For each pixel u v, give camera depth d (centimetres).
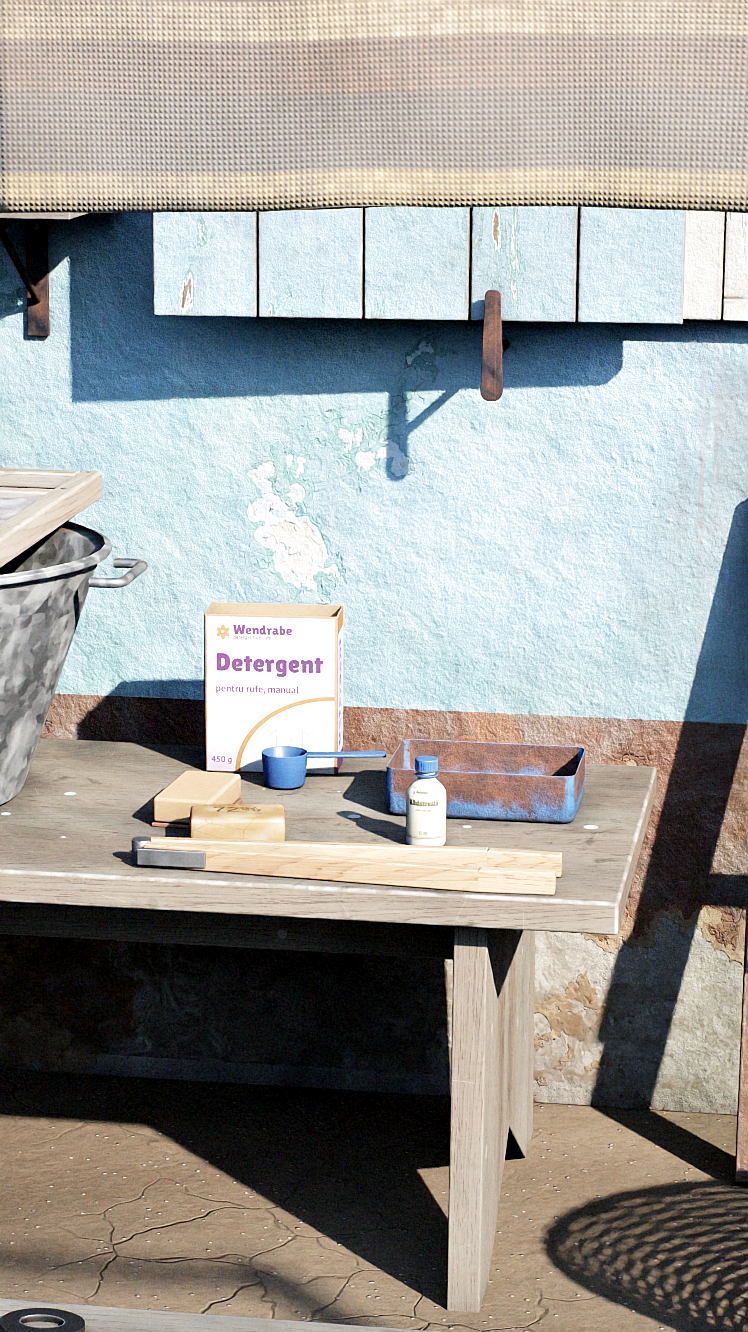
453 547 334.4
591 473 330.1
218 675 322.0
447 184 107.4
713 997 341.4
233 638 320.9
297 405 333.6
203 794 304.6
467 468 332.1
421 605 336.4
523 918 282.6
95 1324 121.0
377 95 107.0
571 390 328.4
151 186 110.1
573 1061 345.7
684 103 105.8
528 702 337.0
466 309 318.1
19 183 111.0
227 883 286.5
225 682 322.1
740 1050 323.5
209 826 295.2
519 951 316.1
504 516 332.7
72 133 110.3
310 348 331.9
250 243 318.5
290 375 332.9
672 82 105.8
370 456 333.6
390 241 317.2
